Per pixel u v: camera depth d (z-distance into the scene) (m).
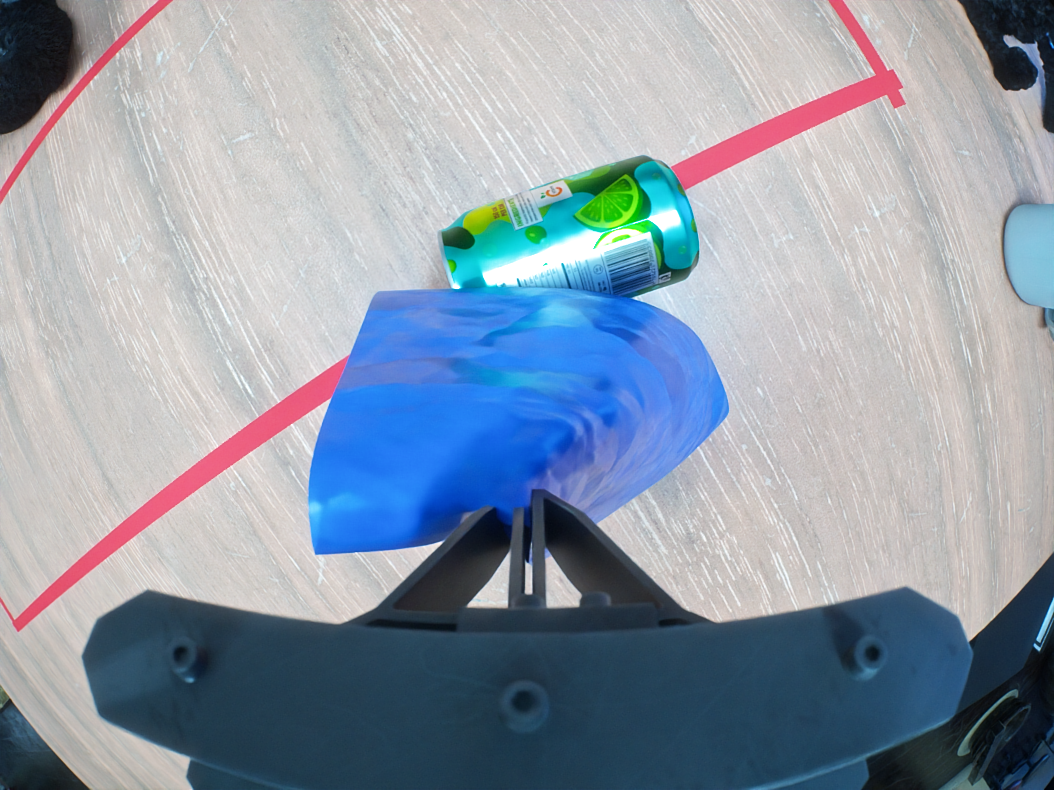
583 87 0.266
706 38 0.255
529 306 0.197
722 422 0.304
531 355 0.162
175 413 0.313
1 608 0.385
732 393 0.301
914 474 0.309
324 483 0.119
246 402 0.309
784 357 0.295
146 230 0.286
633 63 0.261
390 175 0.279
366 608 0.338
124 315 0.299
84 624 0.367
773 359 0.295
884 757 1.390
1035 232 0.222
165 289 0.295
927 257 0.276
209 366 0.305
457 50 0.262
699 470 0.311
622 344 0.187
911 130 0.257
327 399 0.307
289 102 0.269
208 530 0.331
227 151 0.275
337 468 0.120
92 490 0.330
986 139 0.250
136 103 0.265
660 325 0.219
